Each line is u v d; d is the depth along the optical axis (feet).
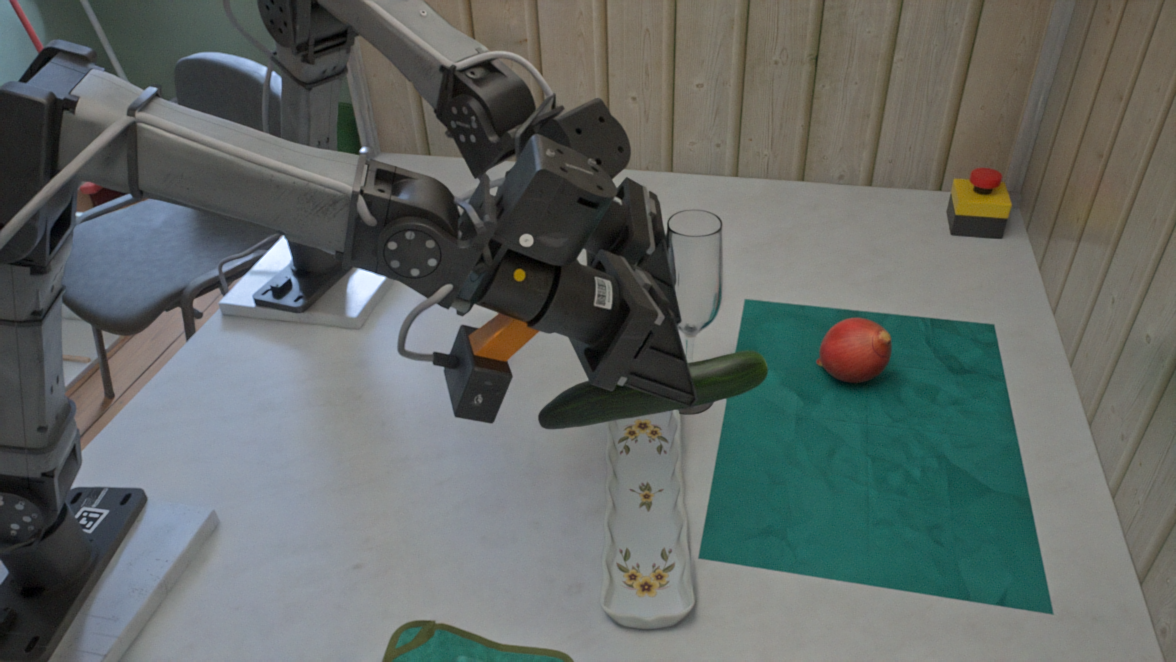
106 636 2.356
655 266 2.670
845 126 4.231
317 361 3.379
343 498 2.812
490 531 2.688
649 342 2.162
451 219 1.939
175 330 8.579
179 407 3.186
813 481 2.815
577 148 2.280
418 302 3.679
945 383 3.179
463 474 2.882
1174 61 2.625
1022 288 3.645
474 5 4.243
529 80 4.419
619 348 2.114
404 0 2.570
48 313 1.978
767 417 3.060
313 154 1.893
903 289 3.662
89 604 2.440
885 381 3.197
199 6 10.646
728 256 3.902
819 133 4.278
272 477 2.894
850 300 3.609
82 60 1.781
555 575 2.550
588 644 2.367
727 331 3.463
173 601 2.513
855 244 3.955
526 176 1.912
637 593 2.473
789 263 3.844
